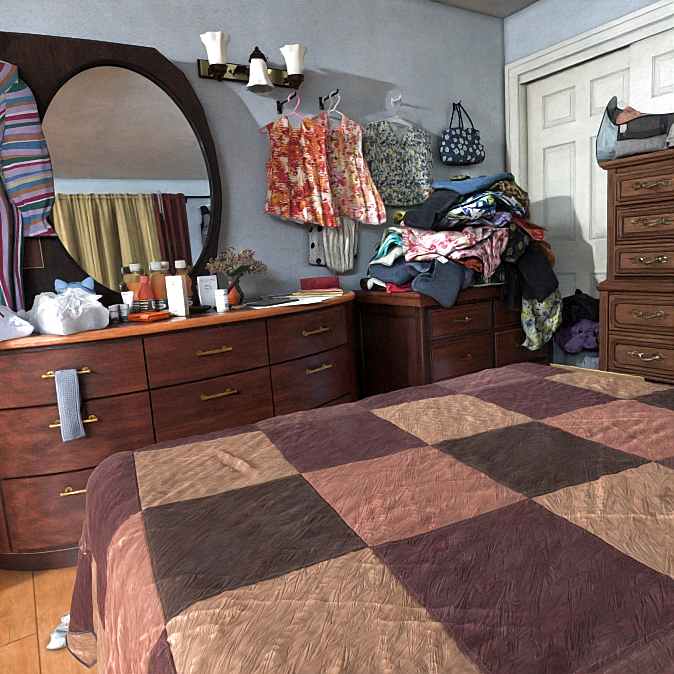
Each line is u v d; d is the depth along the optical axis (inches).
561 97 127.74
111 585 34.76
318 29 108.21
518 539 29.95
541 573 27.00
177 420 74.04
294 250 109.97
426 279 100.08
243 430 52.09
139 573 30.92
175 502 37.76
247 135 102.35
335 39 110.47
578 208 127.89
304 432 50.20
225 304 80.91
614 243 98.13
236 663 22.34
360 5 112.87
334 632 23.72
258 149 103.79
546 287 110.46
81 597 48.41
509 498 34.83
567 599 24.83
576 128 125.52
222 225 101.38
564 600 24.78
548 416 50.57
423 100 124.13
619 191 95.13
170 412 73.42
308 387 88.24
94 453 69.54
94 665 54.24
